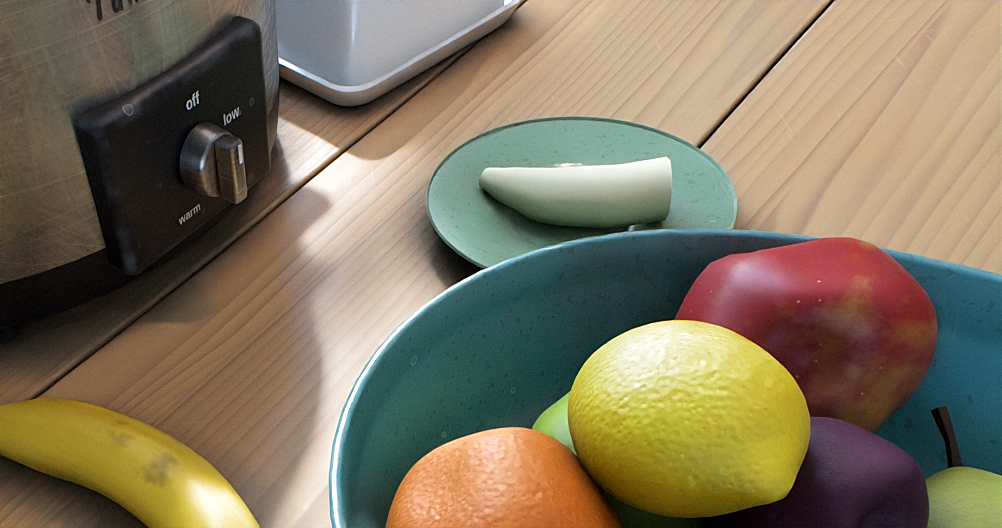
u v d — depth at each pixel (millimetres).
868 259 275
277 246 471
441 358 320
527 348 337
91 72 357
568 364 344
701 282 301
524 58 574
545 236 452
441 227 444
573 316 337
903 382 280
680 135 509
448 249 461
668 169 423
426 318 307
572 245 322
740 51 556
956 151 475
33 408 362
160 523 332
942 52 527
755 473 222
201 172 398
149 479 335
